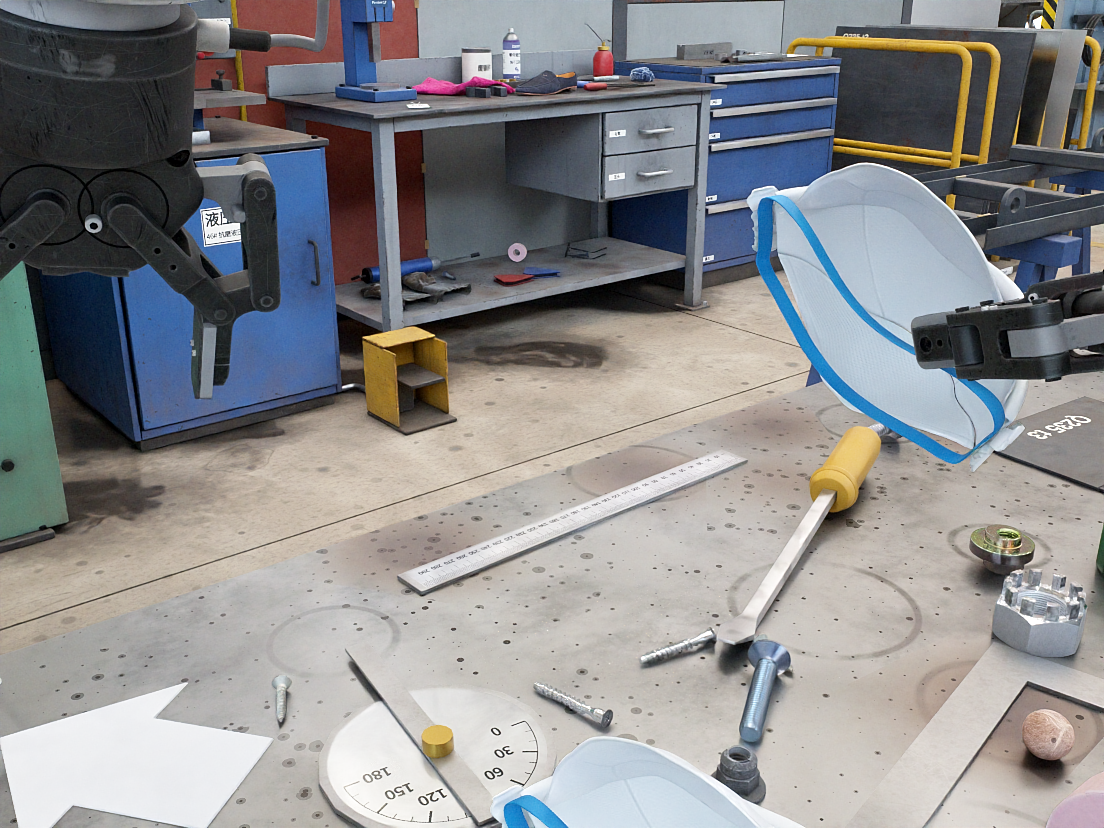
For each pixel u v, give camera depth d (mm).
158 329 2995
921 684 624
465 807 526
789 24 5399
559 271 4148
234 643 665
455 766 551
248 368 3192
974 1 8163
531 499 847
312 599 712
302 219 3169
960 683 620
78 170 406
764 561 756
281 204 3116
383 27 4067
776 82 4609
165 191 421
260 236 443
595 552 769
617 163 3972
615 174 3980
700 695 615
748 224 4744
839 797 538
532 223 4750
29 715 600
